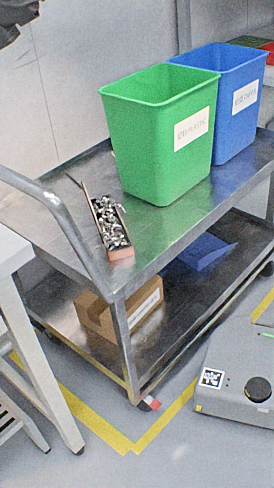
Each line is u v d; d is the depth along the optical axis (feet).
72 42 3.853
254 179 3.730
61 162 4.413
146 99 3.629
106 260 3.129
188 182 3.649
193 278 4.567
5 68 3.453
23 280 4.684
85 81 4.189
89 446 3.897
